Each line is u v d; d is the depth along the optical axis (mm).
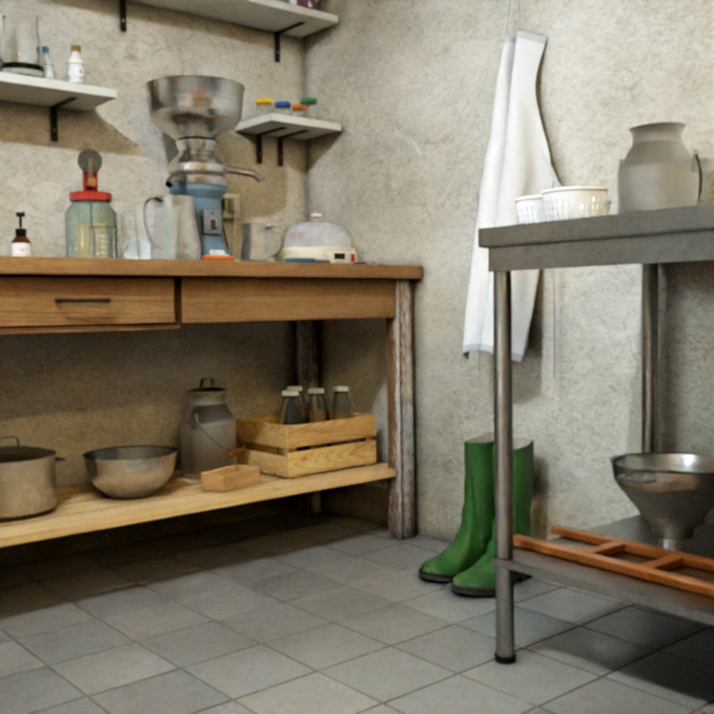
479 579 2269
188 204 2506
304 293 2572
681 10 2121
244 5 2861
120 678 1802
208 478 2536
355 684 1755
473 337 2423
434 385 2806
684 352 2156
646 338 2156
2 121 2568
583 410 2386
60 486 2706
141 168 2847
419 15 2788
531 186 2429
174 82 2550
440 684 1749
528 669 1814
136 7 2821
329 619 2125
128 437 2844
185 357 2967
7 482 2196
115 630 2073
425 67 2778
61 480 2707
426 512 2862
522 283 2402
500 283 1804
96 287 2172
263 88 3132
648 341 2154
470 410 2694
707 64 2079
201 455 2715
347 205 3094
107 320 2192
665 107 2164
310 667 1845
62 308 2119
